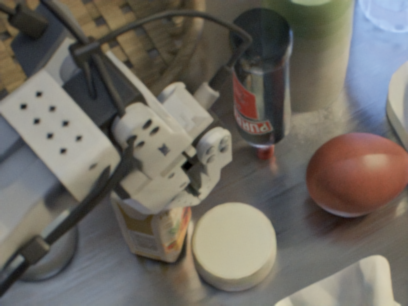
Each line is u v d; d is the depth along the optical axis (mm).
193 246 717
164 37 807
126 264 735
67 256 725
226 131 564
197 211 753
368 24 820
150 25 811
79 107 478
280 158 771
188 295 727
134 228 674
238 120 708
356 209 718
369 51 810
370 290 674
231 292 728
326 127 782
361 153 708
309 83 748
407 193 762
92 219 749
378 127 783
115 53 802
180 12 506
